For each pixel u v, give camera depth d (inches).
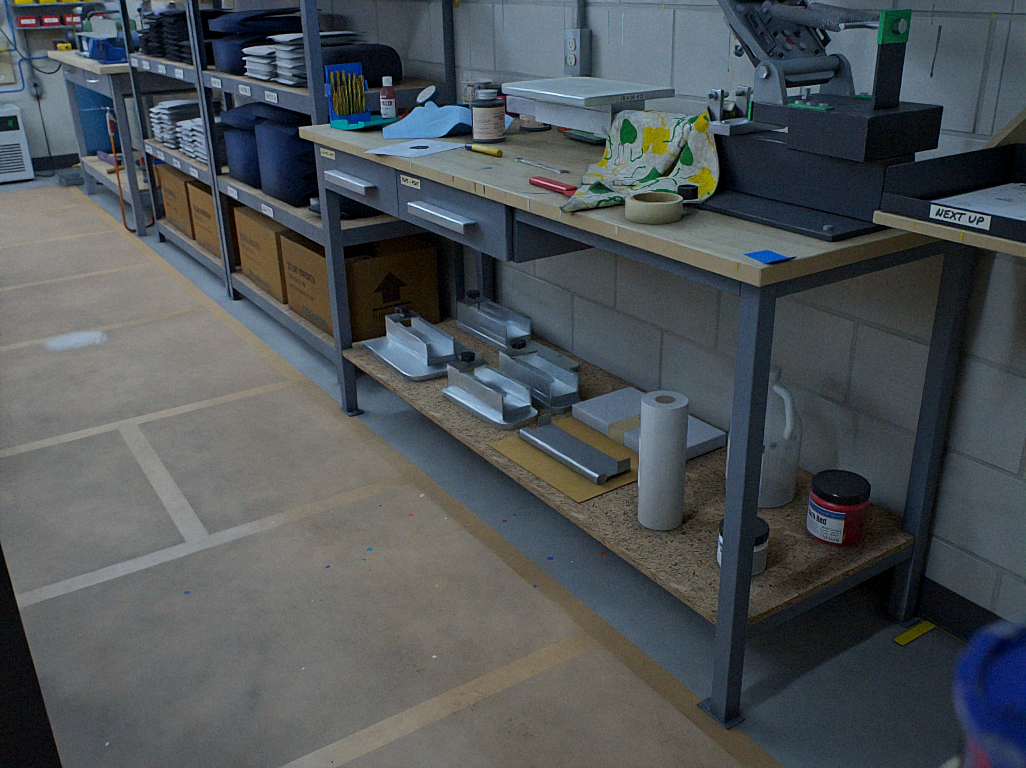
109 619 84.38
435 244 141.38
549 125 103.97
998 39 65.29
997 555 74.73
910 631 80.45
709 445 91.83
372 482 106.10
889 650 78.49
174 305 164.47
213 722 72.48
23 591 88.48
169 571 91.02
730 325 93.62
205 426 120.12
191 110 182.93
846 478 77.80
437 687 75.56
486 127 96.36
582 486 86.59
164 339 149.18
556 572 89.63
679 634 80.95
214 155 158.03
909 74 71.45
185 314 159.98
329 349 132.33
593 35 100.59
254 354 142.50
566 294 115.97
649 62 94.48
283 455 112.47
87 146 260.15
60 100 279.44
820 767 67.23
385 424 119.63
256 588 88.22
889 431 80.64
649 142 77.49
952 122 69.49
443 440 115.24
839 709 72.41
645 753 68.77
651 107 95.76
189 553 93.76
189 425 120.48
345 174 103.35
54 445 116.08
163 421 121.72
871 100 60.76
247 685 76.20
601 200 69.72
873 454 82.63
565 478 88.00
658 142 76.42
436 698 74.39
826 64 66.30
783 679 75.59
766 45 64.74
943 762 67.38
